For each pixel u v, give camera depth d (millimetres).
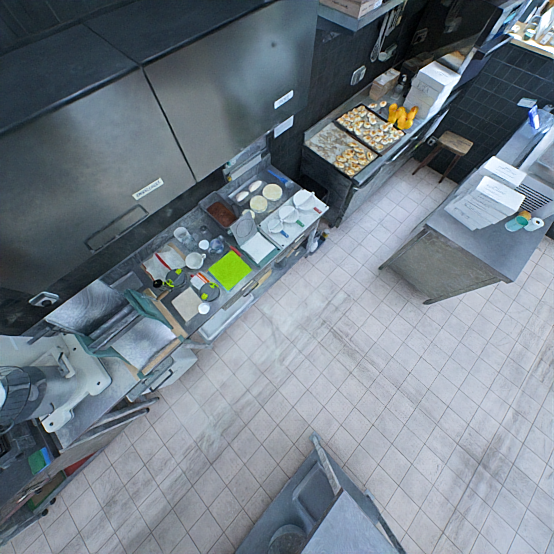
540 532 1635
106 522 1675
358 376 2029
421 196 2774
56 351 1069
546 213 1479
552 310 2235
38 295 1133
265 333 2177
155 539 1639
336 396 1971
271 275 2186
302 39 869
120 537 1644
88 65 582
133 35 635
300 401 1959
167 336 1252
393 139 1905
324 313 2244
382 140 1867
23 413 996
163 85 640
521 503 1695
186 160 868
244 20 678
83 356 1196
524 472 1764
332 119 1991
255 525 1519
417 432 1867
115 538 1642
